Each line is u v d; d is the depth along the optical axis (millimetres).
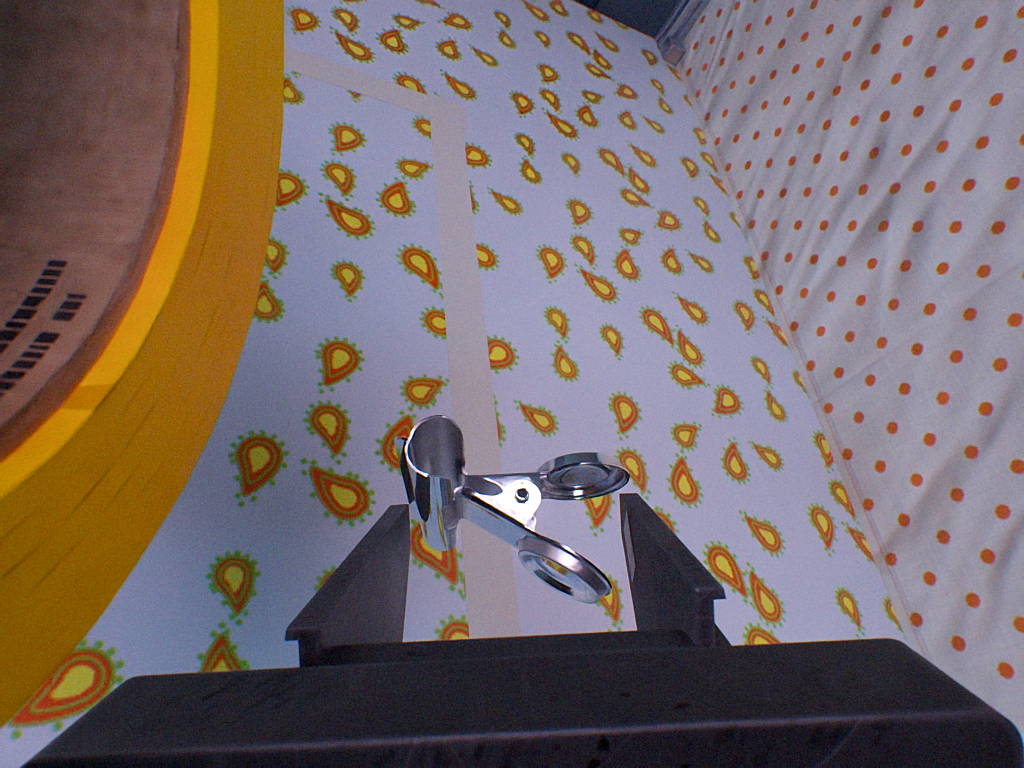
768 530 422
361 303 374
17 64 70
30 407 54
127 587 253
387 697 78
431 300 399
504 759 69
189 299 70
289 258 369
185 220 70
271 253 365
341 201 409
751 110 631
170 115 69
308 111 439
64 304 62
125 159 69
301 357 339
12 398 54
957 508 411
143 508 65
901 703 71
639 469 401
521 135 537
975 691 386
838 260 518
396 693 79
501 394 384
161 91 69
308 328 350
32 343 59
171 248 68
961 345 425
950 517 414
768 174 598
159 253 68
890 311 472
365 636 122
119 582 62
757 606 385
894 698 73
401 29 541
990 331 412
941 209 452
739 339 521
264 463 301
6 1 70
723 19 691
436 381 369
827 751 69
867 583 437
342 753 69
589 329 448
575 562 145
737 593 384
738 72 657
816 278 533
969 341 422
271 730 72
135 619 249
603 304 469
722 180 651
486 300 420
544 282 454
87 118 70
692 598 103
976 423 410
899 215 478
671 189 598
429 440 152
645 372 450
